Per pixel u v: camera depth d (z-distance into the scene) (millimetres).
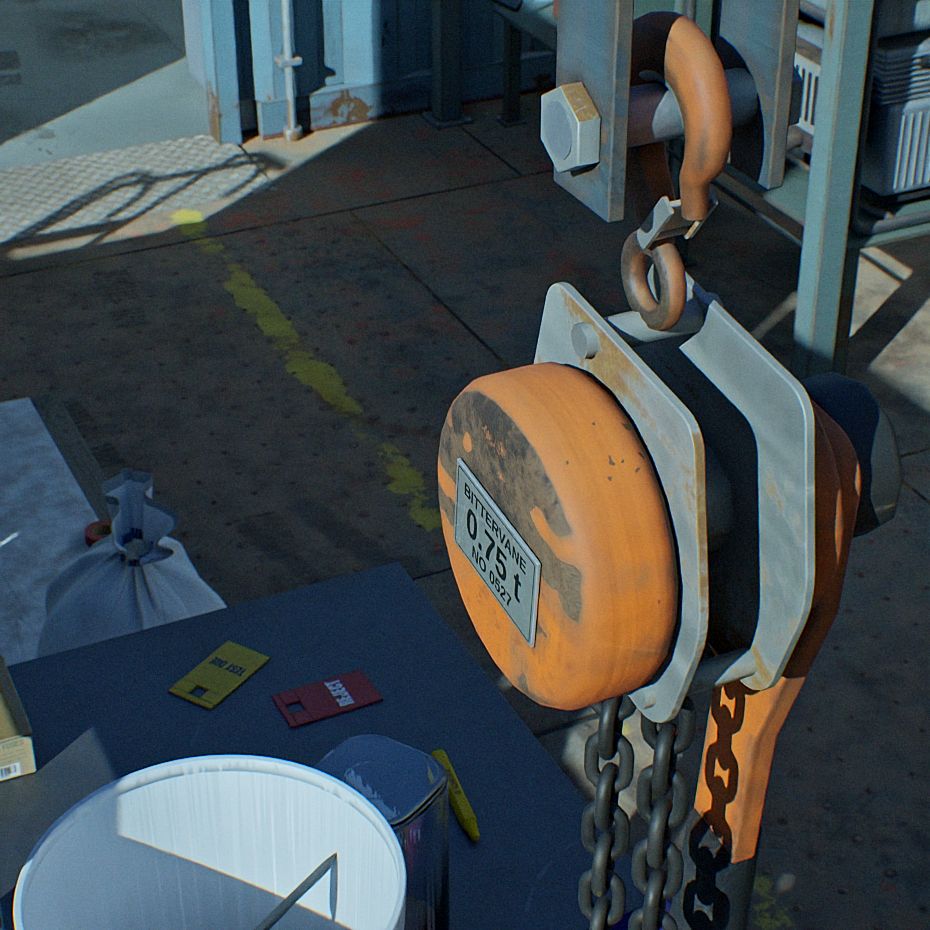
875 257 4424
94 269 4384
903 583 3332
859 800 2863
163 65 5467
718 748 773
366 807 1197
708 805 794
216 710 1753
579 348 636
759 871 2738
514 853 1594
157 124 5093
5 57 5527
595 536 595
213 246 4485
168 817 1247
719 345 640
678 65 574
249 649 1826
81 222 4592
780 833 2804
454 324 4151
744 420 637
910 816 2833
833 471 636
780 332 4115
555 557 603
